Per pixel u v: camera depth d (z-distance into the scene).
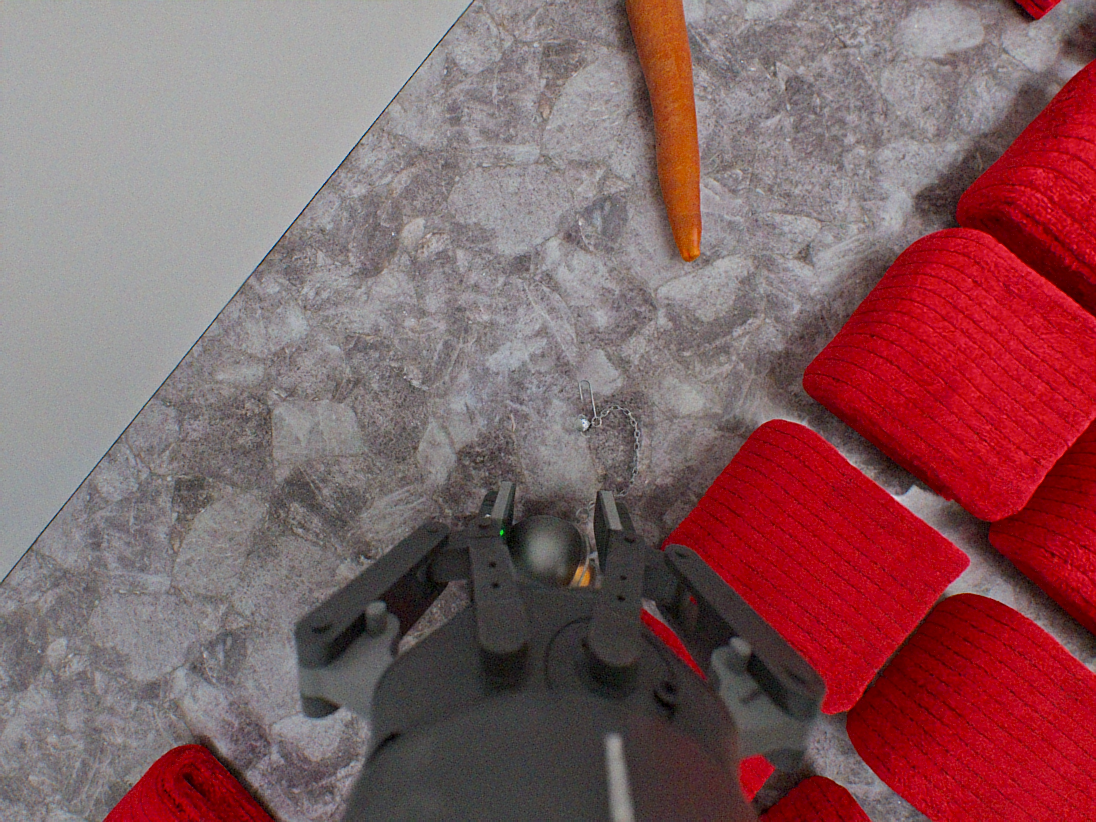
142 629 0.225
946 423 0.162
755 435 0.185
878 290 0.180
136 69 0.134
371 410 0.218
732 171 0.206
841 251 0.201
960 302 0.162
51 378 0.178
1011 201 0.168
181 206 0.173
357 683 0.089
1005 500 0.163
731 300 0.204
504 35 0.216
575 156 0.212
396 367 0.217
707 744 0.077
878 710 0.177
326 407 0.220
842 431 0.199
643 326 0.208
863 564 0.167
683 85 0.187
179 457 0.226
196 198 0.175
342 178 0.222
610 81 0.211
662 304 0.207
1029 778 0.156
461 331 0.215
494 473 0.212
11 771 0.230
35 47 0.115
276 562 0.220
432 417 0.215
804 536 0.165
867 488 0.167
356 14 0.176
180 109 0.150
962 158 0.197
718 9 0.208
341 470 0.218
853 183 0.201
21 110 0.121
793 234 0.203
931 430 0.163
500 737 0.052
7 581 0.232
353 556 0.217
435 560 0.136
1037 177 0.162
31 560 0.231
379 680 0.087
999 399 0.163
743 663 0.099
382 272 0.219
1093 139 0.157
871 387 0.164
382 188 0.220
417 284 0.217
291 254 0.223
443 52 0.219
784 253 0.203
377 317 0.219
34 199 0.136
